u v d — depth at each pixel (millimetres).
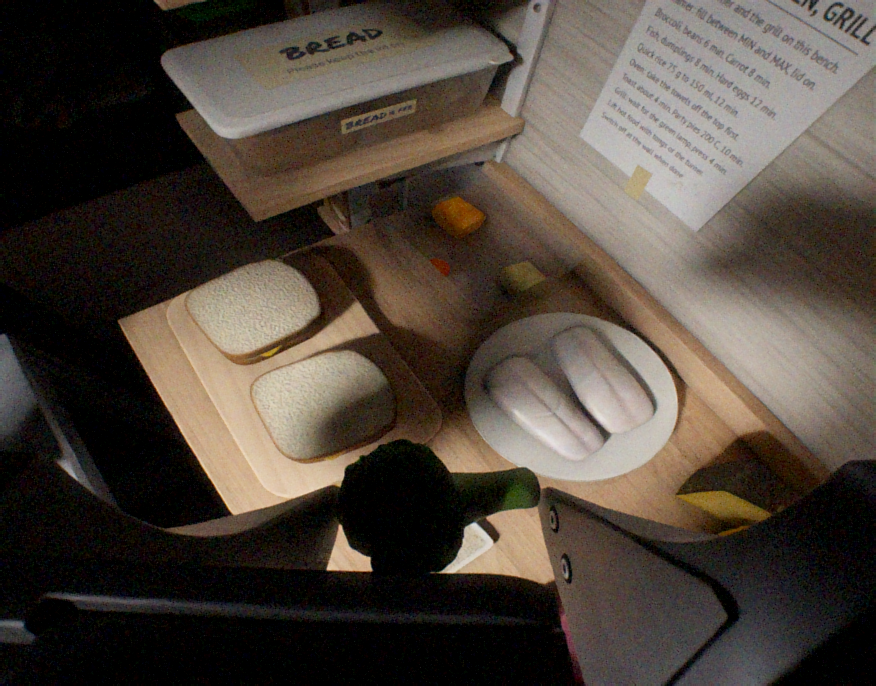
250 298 460
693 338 473
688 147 356
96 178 548
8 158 552
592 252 509
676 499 448
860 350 338
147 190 606
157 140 576
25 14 653
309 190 429
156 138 577
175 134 581
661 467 460
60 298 701
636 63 347
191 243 741
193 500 993
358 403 423
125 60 631
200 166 614
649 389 481
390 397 427
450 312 518
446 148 466
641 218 443
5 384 483
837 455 408
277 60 384
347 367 436
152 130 582
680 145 360
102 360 1359
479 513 135
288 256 520
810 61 258
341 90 373
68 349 1367
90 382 643
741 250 375
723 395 462
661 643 68
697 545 61
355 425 415
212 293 459
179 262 767
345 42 399
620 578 84
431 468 127
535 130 486
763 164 317
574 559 110
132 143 571
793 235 332
